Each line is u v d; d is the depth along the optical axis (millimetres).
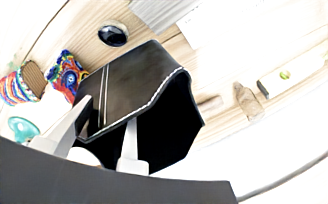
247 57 275
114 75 137
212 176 358
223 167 356
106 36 173
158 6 164
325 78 277
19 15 125
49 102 259
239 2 179
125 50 221
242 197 293
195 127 150
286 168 272
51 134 60
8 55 157
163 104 191
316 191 197
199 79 300
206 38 223
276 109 329
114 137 183
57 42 178
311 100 304
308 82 303
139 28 198
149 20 176
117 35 176
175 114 172
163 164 134
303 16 204
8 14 115
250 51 264
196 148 394
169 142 149
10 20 123
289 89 328
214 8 185
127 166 60
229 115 390
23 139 271
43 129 319
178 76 146
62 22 159
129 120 86
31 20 138
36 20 141
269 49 265
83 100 95
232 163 350
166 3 162
